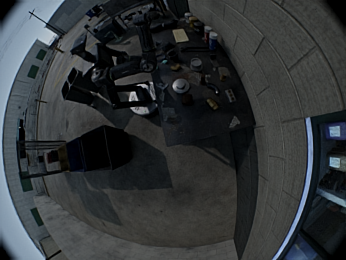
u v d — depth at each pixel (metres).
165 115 0.848
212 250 1.258
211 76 0.789
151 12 0.331
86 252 0.866
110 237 1.902
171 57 0.783
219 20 0.491
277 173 0.449
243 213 1.081
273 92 0.394
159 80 0.867
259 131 0.684
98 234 1.887
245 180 1.103
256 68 0.464
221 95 0.773
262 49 0.309
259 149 0.721
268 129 0.548
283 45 0.156
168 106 0.846
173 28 0.866
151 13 0.329
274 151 0.497
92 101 1.944
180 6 0.984
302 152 0.224
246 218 0.931
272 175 0.512
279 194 0.381
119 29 1.938
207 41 0.765
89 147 1.520
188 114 0.817
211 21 0.613
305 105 0.176
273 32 0.159
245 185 1.100
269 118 0.512
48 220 1.241
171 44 0.843
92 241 1.426
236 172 1.495
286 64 0.203
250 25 0.259
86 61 0.530
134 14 1.859
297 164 0.257
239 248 0.853
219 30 0.612
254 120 0.716
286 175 0.345
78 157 1.765
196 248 1.476
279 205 0.346
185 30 0.839
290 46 0.124
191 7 0.717
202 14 0.646
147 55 0.478
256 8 0.128
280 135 0.417
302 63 0.112
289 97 0.273
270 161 0.550
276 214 0.347
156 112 1.635
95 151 1.632
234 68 0.749
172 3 1.214
